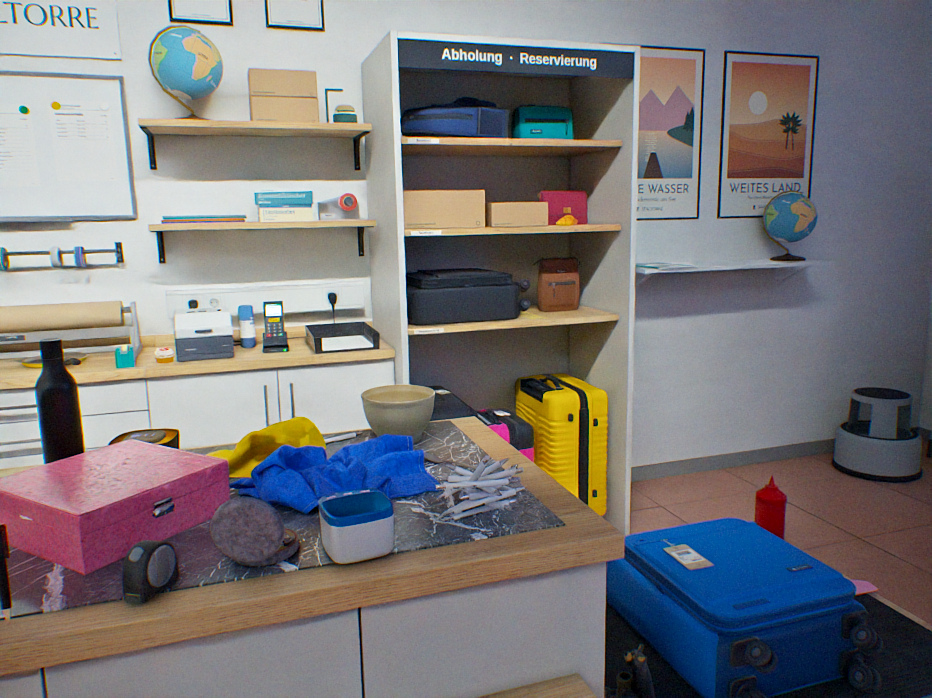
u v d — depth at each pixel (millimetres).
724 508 3471
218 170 2950
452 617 1085
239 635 985
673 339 3783
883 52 3911
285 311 3056
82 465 1198
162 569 960
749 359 3960
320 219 2926
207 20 2840
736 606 1426
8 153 2700
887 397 3782
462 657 1102
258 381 2697
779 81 3727
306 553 1067
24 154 2716
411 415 1518
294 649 1013
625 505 3158
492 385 3476
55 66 2714
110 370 2520
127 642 903
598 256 3221
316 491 1209
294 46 2966
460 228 2835
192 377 2620
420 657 1079
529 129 3008
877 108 3959
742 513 3410
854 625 1461
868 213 4058
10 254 2686
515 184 3348
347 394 2813
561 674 1166
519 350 3491
